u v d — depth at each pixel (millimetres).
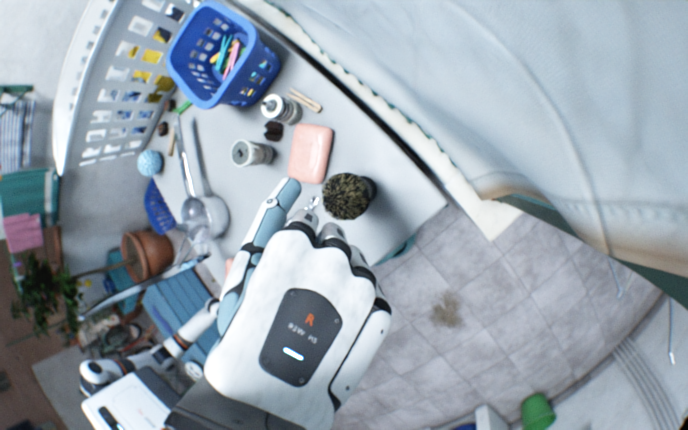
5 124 303
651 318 621
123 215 1621
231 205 479
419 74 215
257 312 91
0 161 341
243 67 306
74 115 280
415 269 1314
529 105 110
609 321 871
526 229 1082
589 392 779
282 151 424
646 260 53
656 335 482
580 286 973
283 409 72
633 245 62
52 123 628
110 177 1254
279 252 111
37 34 267
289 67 398
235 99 367
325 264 115
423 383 1387
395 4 128
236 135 453
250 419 61
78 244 1293
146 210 1674
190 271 1831
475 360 1251
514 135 146
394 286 1366
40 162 663
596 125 64
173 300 1530
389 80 376
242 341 82
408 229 373
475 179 374
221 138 466
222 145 468
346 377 93
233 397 68
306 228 125
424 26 133
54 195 793
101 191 1250
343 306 110
